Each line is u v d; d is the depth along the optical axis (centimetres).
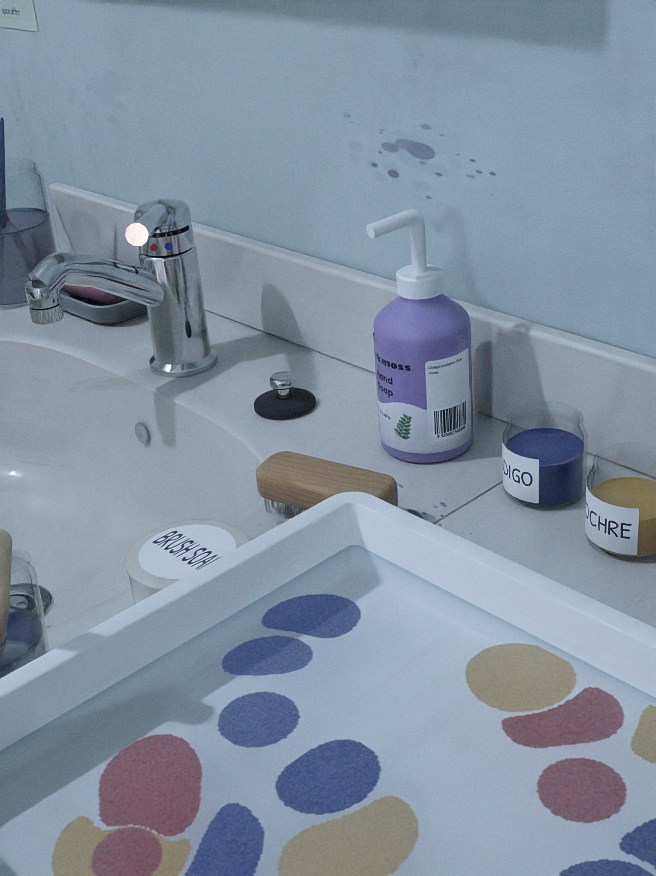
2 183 111.6
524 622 60.8
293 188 98.1
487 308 86.3
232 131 101.2
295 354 101.3
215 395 95.5
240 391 95.8
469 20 78.3
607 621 56.8
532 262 82.2
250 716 56.8
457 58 80.2
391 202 90.2
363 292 93.6
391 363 80.4
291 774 53.2
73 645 58.4
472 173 83.2
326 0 87.2
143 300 95.6
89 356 104.6
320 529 67.2
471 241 85.7
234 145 101.7
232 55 97.4
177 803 52.1
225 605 63.6
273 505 79.4
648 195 73.3
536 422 85.1
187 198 109.8
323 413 91.3
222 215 106.8
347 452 85.7
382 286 91.9
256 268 102.8
